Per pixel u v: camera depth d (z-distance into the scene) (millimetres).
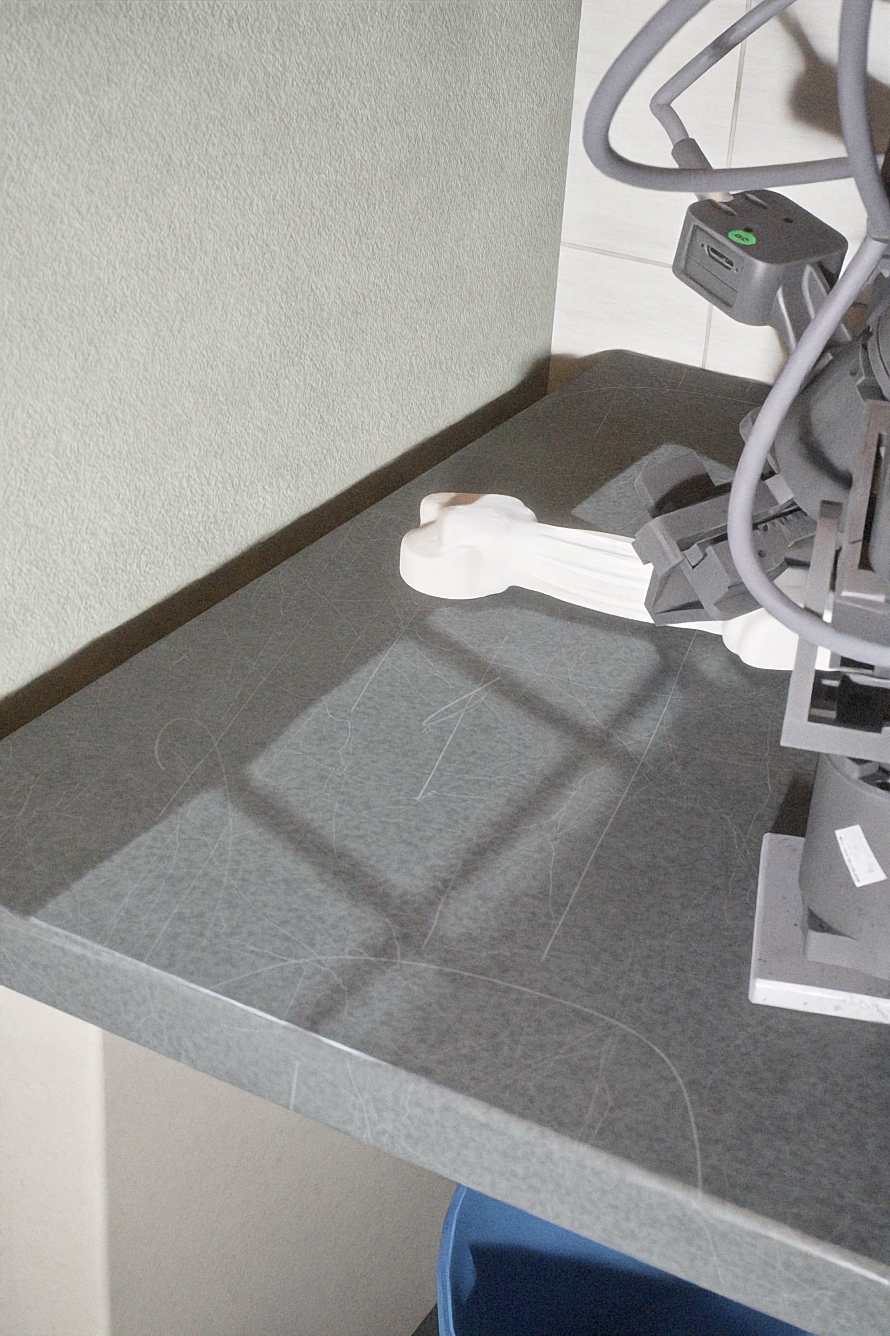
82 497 747
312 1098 548
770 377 1042
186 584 830
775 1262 489
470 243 976
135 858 612
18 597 729
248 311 814
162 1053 572
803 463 671
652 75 1009
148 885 600
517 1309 934
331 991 559
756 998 563
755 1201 493
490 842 632
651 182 558
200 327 786
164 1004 563
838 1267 479
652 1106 523
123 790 647
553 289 1080
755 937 581
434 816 644
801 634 545
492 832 638
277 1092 554
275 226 814
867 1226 488
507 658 745
